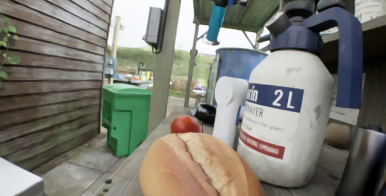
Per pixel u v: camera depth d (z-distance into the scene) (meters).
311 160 0.205
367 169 0.137
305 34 0.213
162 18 0.760
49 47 1.229
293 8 0.235
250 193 0.111
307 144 0.200
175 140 0.151
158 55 0.776
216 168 0.120
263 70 0.233
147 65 11.451
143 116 1.882
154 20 0.738
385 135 0.129
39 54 1.143
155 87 0.789
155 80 0.786
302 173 0.204
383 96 0.357
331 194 0.195
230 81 0.318
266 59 0.250
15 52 0.928
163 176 0.116
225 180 0.112
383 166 0.130
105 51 2.106
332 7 0.180
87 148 1.786
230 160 0.131
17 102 0.991
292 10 0.238
